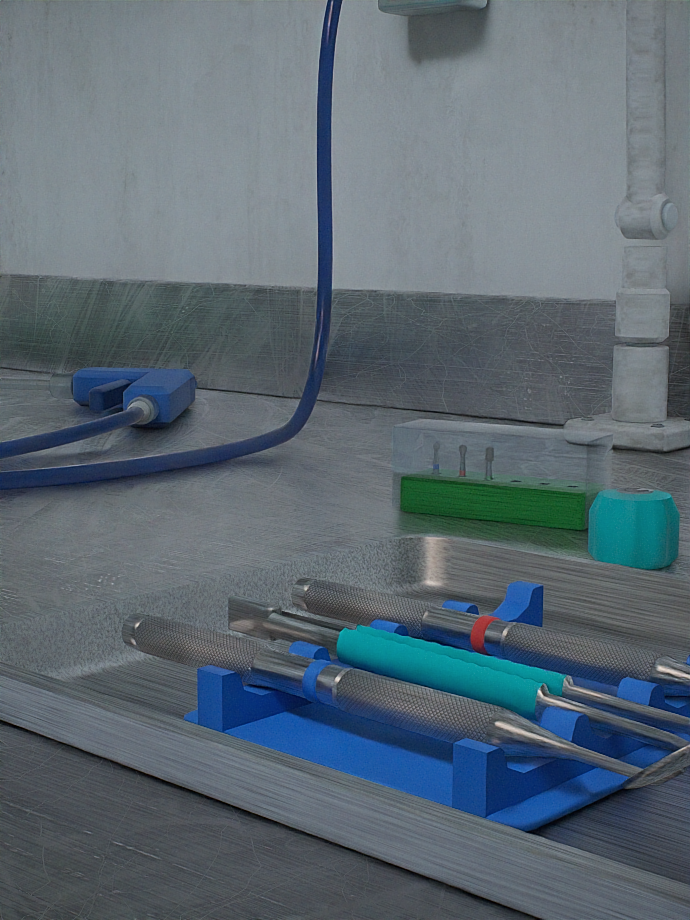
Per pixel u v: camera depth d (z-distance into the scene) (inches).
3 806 12.19
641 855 11.20
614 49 33.53
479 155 36.02
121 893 10.64
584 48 33.98
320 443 31.72
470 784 11.71
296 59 39.14
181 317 41.64
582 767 12.55
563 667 14.38
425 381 36.75
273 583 17.54
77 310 44.24
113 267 44.25
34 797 12.38
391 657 14.25
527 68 34.94
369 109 37.87
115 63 43.26
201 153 41.58
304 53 38.96
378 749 13.11
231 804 12.14
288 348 39.35
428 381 36.69
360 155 38.21
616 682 14.02
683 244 33.02
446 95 36.41
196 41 41.24
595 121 34.01
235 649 14.13
